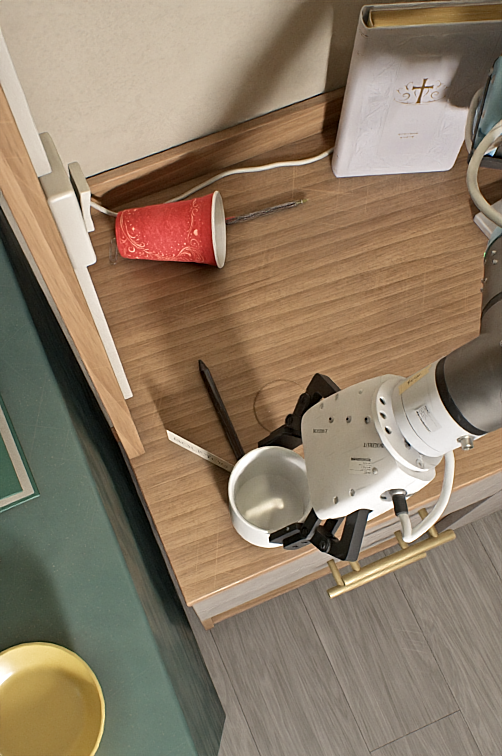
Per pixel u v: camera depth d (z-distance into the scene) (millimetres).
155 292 856
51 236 406
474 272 863
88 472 538
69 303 473
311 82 851
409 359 833
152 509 784
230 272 863
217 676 1483
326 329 843
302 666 1488
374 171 894
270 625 1511
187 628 1261
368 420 587
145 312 848
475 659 1493
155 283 859
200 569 766
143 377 826
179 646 791
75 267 483
